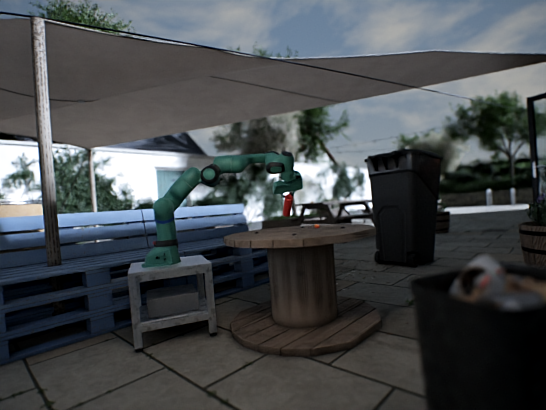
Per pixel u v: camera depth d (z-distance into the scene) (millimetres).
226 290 2712
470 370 627
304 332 1647
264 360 1452
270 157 1953
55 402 1205
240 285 2767
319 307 1721
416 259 3188
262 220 10775
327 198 13404
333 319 1784
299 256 1702
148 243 2782
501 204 15608
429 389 742
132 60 2618
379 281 2721
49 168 2018
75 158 6736
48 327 1711
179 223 3053
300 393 1172
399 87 4168
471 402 633
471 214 10398
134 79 2790
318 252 1722
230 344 1654
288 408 1088
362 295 2355
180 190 1830
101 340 1815
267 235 1719
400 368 1293
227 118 4375
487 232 5449
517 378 561
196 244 2804
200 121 4359
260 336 1635
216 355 1536
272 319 1875
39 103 1991
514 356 559
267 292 2635
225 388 1240
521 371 558
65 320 1770
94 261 2147
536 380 563
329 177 13862
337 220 5688
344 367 1338
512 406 568
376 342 1553
